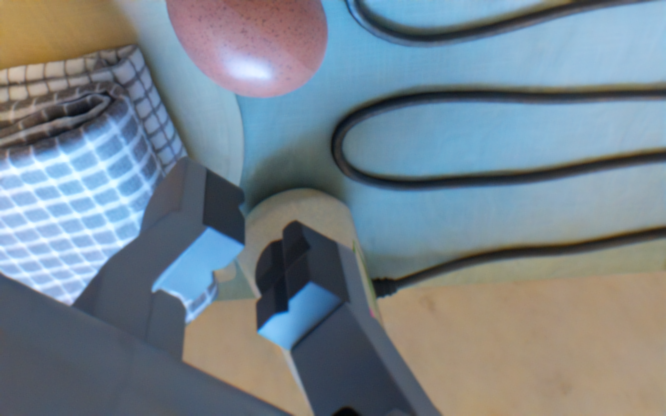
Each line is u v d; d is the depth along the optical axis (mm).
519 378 468
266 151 301
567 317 507
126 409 51
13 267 245
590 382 460
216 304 556
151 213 104
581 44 259
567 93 273
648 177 309
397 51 263
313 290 96
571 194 317
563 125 288
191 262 95
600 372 466
